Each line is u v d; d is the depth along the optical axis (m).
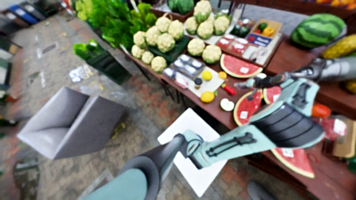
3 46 3.159
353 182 0.347
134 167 0.085
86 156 1.271
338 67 0.371
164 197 0.972
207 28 0.720
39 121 0.828
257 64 0.596
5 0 4.201
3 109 1.940
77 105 1.066
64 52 2.837
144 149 1.230
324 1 0.876
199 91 0.622
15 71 2.689
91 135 0.864
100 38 2.851
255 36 0.656
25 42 3.799
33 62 2.802
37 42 3.587
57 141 0.736
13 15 4.371
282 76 0.240
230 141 0.164
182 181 1.022
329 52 0.511
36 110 1.801
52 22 4.676
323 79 0.409
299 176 0.362
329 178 0.368
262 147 0.129
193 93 0.620
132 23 1.097
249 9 2.767
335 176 0.367
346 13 0.791
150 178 0.080
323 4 0.852
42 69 2.526
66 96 0.988
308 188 0.365
